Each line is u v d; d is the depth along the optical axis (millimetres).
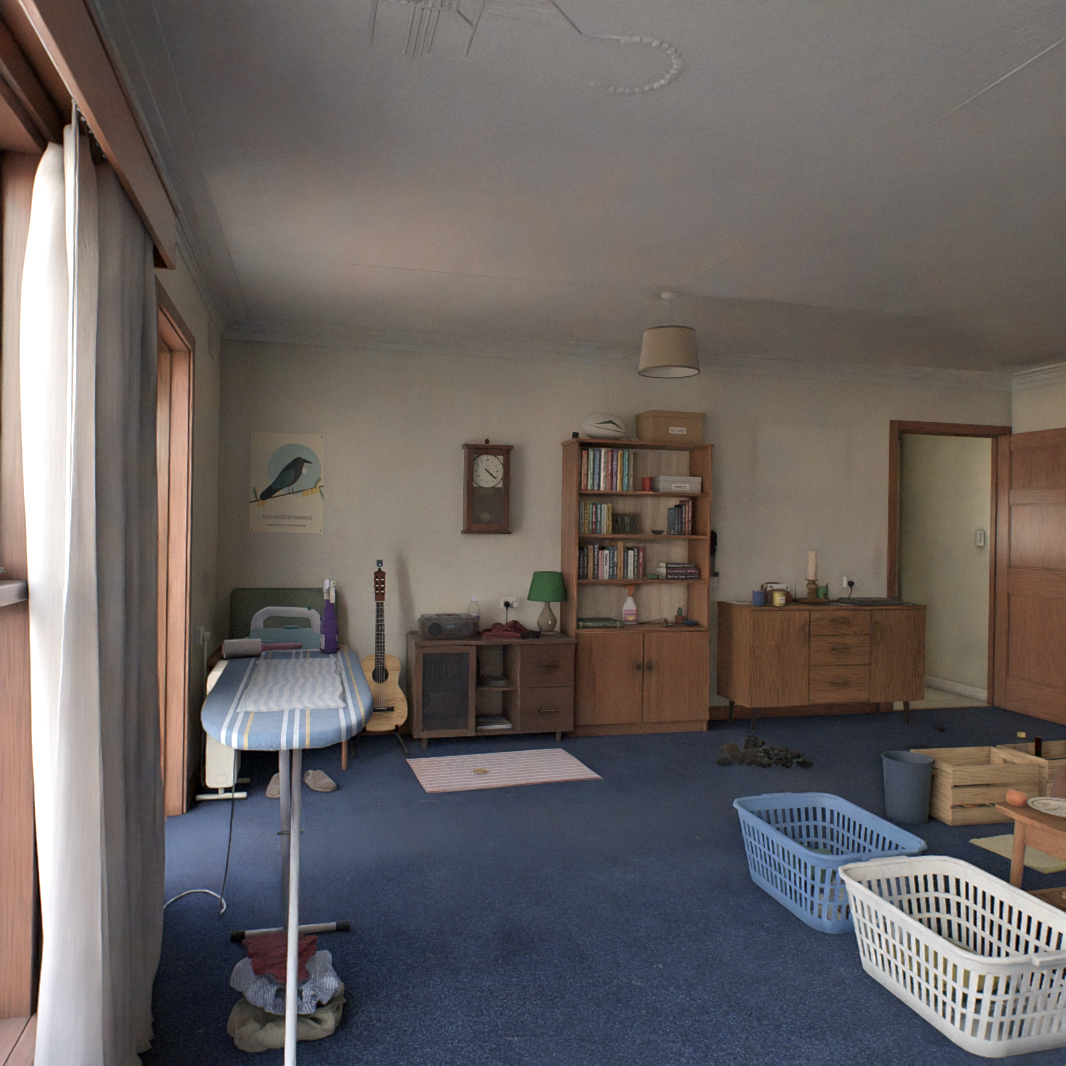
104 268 1728
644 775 4419
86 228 1641
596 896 2951
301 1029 2076
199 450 4095
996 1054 2076
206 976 2389
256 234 3459
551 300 4386
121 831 1769
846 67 2150
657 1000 2304
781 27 1985
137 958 2027
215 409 4752
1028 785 3801
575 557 5183
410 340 5192
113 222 1736
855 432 6025
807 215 3156
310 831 3534
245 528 5004
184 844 3368
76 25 1323
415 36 2038
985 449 6597
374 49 2103
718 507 5763
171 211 2229
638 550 5388
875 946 2407
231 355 4979
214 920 2727
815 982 2409
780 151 2630
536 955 2536
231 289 4227
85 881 1573
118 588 1751
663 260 3708
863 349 5432
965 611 6773
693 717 5363
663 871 3177
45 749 1617
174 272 3277
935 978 2313
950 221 3194
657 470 5623
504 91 2295
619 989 2356
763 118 2422
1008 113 2371
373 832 3534
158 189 2039
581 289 4176
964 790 3736
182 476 3701
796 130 2491
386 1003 2268
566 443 5347
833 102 2326
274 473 5041
